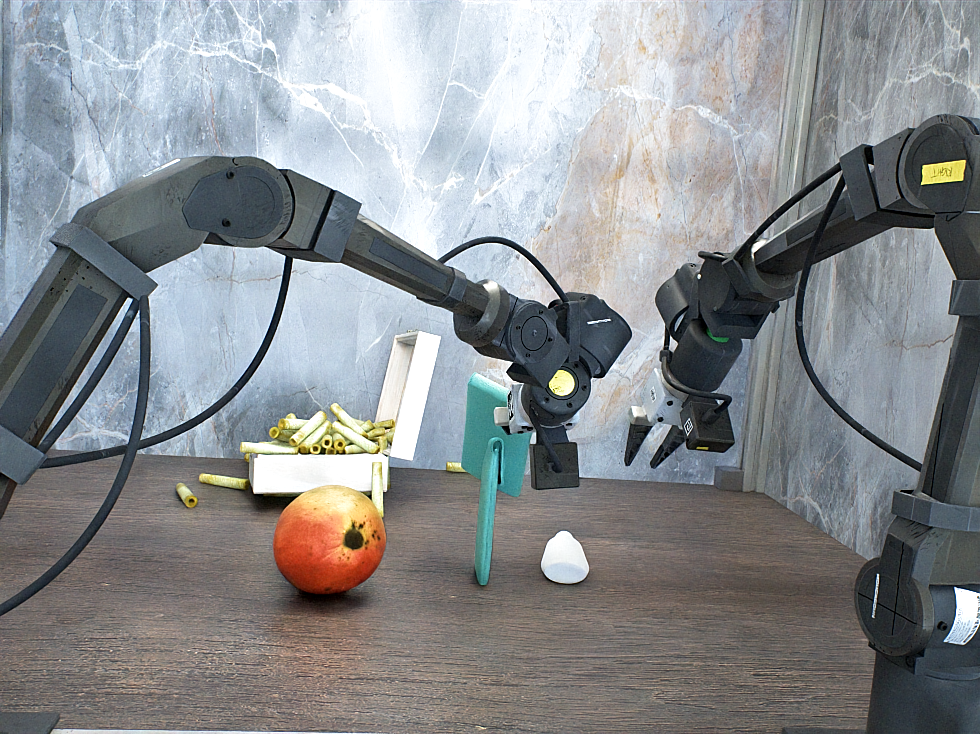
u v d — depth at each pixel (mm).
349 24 1454
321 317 1508
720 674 851
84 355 540
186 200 548
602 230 1541
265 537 1132
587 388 798
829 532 1358
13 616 852
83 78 1421
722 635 943
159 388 1493
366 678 784
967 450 550
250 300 1491
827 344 1402
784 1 1526
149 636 832
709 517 1399
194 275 1477
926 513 562
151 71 1431
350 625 891
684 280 895
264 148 1464
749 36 1527
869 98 1331
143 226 541
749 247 787
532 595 1010
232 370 1503
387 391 1460
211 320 1489
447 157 1497
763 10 1524
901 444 1189
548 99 1503
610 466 1596
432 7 1465
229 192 562
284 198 586
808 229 709
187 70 1436
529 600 995
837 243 704
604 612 978
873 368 1268
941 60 1163
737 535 1314
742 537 1306
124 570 987
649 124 1527
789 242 732
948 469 561
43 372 527
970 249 541
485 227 1519
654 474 1607
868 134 1326
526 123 1504
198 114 1446
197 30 1430
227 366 1501
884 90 1292
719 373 868
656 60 1515
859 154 626
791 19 1524
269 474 1234
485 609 959
